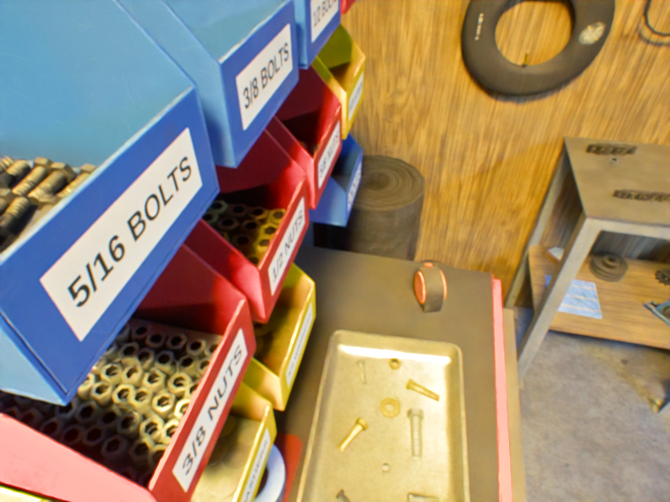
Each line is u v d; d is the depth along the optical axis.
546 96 1.413
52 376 0.156
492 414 0.753
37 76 0.234
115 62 0.218
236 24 0.357
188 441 0.268
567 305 1.560
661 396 1.737
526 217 1.733
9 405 0.313
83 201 0.157
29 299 0.141
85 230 0.160
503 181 1.651
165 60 0.211
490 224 1.794
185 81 0.216
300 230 0.454
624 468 1.544
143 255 0.197
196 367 0.324
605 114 1.409
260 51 0.289
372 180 1.550
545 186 1.626
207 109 0.257
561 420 1.673
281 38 0.321
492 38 1.278
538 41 1.314
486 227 1.809
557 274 1.357
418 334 0.875
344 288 0.966
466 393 0.782
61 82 0.233
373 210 1.373
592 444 1.606
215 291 0.328
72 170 0.258
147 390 0.310
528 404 1.722
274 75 0.319
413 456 0.688
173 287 0.337
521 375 1.713
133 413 0.297
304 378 0.808
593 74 1.340
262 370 0.450
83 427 0.302
